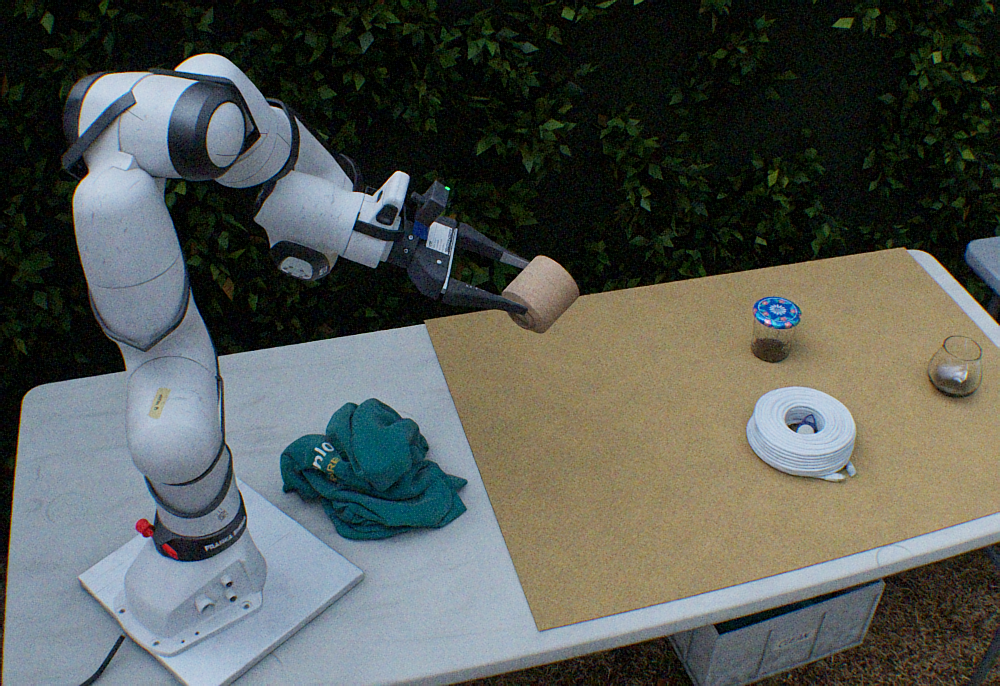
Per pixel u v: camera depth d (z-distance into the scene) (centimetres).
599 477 166.8
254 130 123.7
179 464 118.7
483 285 231.9
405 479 157.4
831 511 160.4
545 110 200.8
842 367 187.8
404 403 180.7
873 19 198.1
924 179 245.2
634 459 169.9
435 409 179.6
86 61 176.9
